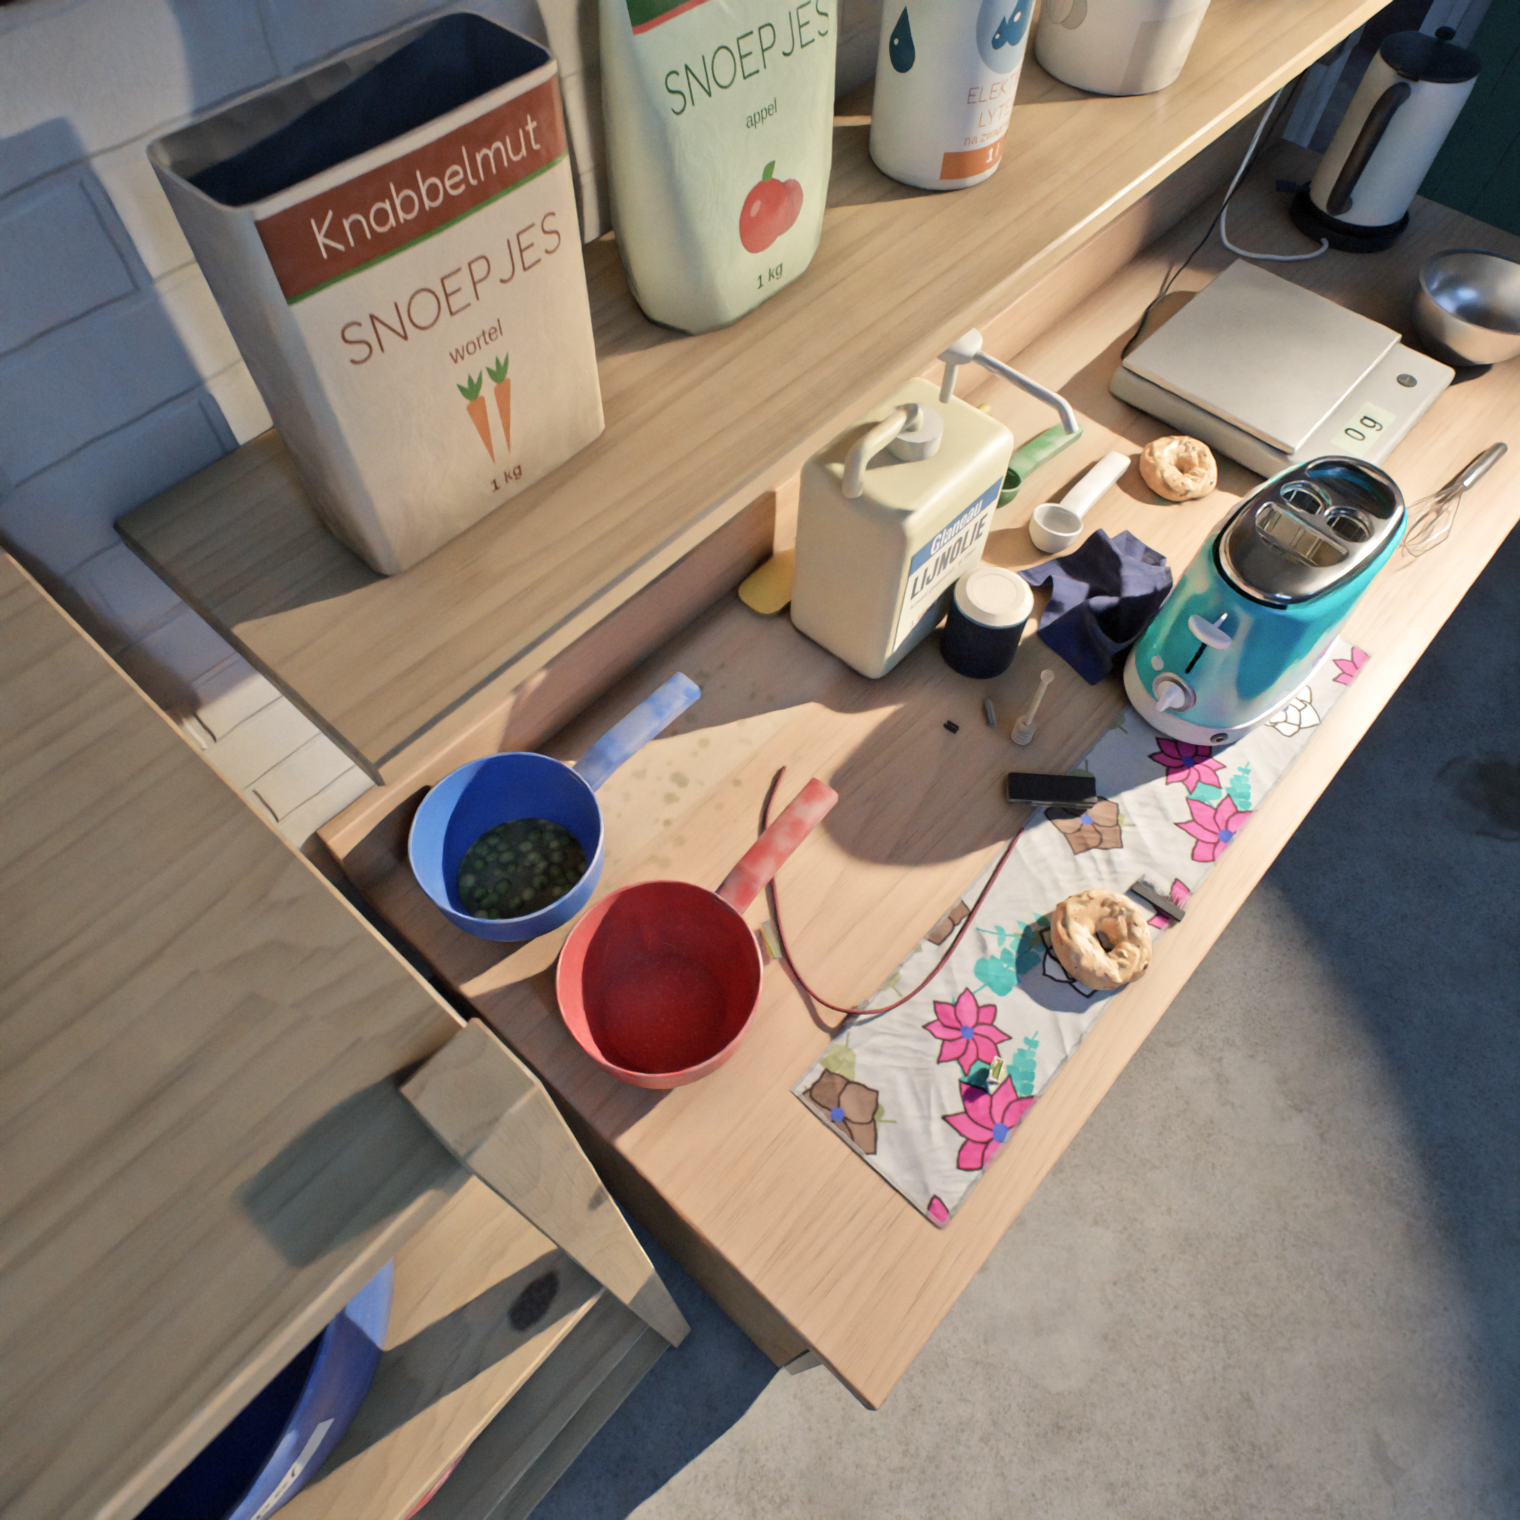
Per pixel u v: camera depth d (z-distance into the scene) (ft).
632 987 3.029
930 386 3.249
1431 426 4.368
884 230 2.439
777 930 3.144
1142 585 3.738
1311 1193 5.586
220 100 1.650
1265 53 2.911
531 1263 2.345
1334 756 3.509
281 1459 1.622
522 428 1.856
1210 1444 4.990
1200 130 2.700
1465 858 6.649
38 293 1.618
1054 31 2.732
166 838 1.298
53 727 1.378
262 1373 1.030
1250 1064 5.938
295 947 1.228
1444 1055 5.989
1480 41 7.608
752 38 1.877
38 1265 1.050
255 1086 1.145
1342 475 3.286
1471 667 7.442
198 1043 1.168
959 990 3.056
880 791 3.401
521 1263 2.345
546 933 2.975
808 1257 2.683
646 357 2.188
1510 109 7.725
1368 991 6.177
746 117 1.946
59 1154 1.104
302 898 1.260
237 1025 1.179
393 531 1.775
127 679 1.423
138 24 1.510
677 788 3.390
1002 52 2.277
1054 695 3.614
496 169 1.502
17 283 1.588
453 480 1.803
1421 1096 5.865
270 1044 1.169
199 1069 1.153
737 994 2.967
